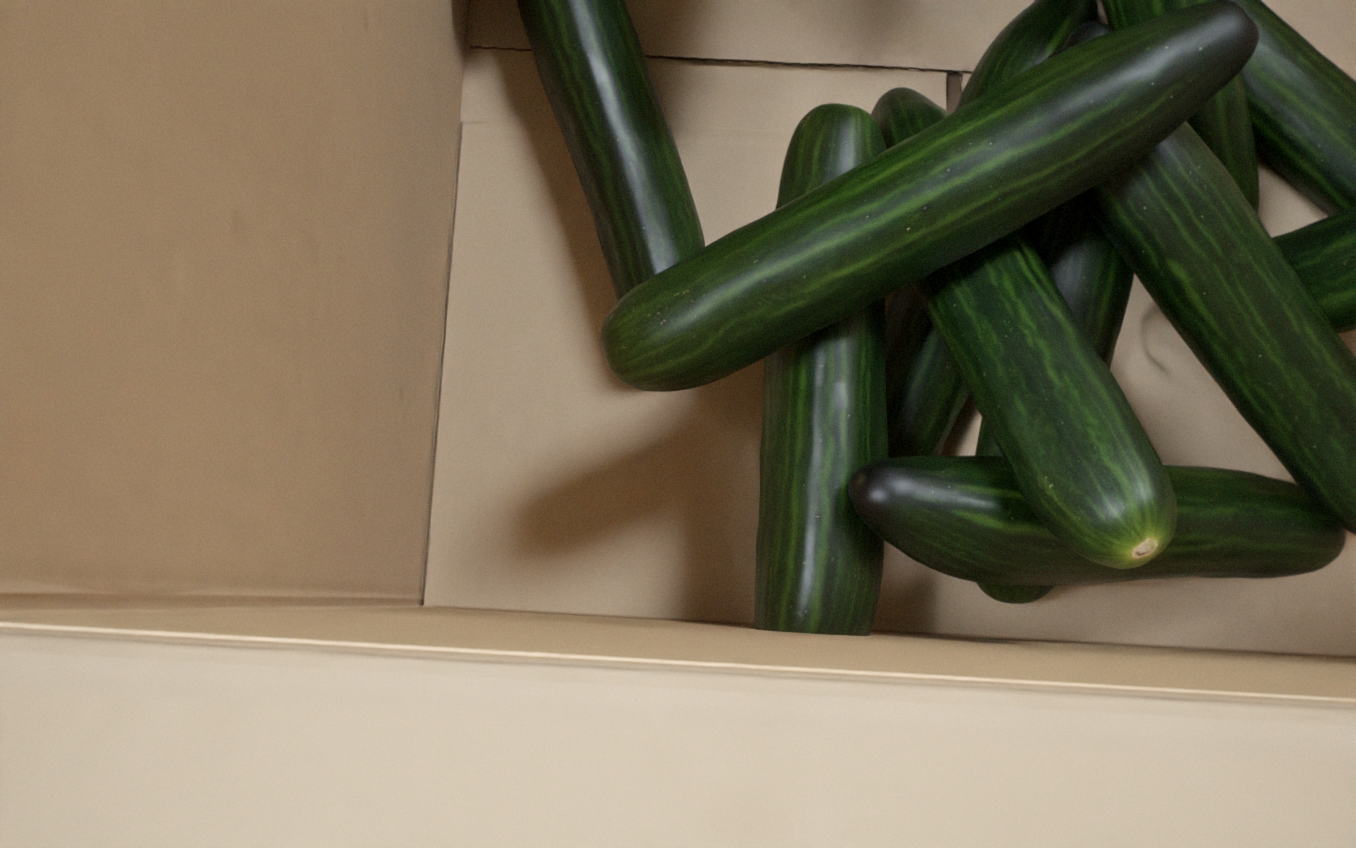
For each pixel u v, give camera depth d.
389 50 0.342
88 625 0.140
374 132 0.331
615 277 0.414
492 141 0.449
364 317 0.331
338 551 0.318
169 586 0.211
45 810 0.107
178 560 0.215
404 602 0.402
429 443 0.429
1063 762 0.118
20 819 0.106
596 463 0.432
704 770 0.115
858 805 0.112
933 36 0.454
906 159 0.324
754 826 0.109
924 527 0.329
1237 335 0.361
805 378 0.353
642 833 0.108
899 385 0.399
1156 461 0.308
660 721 0.120
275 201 0.254
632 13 0.456
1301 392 0.367
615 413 0.434
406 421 0.390
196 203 0.214
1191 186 0.348
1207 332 0.364
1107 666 0.196
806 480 0.347
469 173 0.447
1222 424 0.433
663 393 0.435
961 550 0.333
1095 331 0.387
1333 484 0.377
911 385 0.397
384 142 0.342
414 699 0.122
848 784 0.114
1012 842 0.108
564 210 0.445
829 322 0.338
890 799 0.112
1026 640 0.416
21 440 0.161
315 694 0.122
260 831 0.106
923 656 0.195
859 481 0.333
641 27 0.455
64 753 0.113
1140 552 0.306
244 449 0.244
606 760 0.115
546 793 0.111
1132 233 0.356
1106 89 0.314
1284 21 0.419
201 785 0.110
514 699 0.122
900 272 0.328
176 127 0.204
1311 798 0.115
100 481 0.184
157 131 0.196
